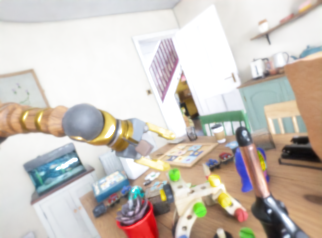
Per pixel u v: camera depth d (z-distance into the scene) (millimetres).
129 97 2512
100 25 2400
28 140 1872
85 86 2225
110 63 2420
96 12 2287
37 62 1982
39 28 2025
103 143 340
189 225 483
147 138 2454
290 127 1926
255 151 305
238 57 2539
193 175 845
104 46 2401
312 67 393
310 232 423
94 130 320
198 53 2851
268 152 776
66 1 1874
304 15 1897
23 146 1844
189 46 2924
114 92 2407
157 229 565
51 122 332
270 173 638
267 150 796
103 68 2364
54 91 2045
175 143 1389
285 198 512
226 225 503
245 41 2379
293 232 291
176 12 3052
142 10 2732
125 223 513
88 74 2258
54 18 2059
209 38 2611
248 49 2390
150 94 2684
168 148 1378
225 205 464
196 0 2684
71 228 1699
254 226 465
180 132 4434
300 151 634
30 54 1955
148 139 2465
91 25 2337
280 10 1995
